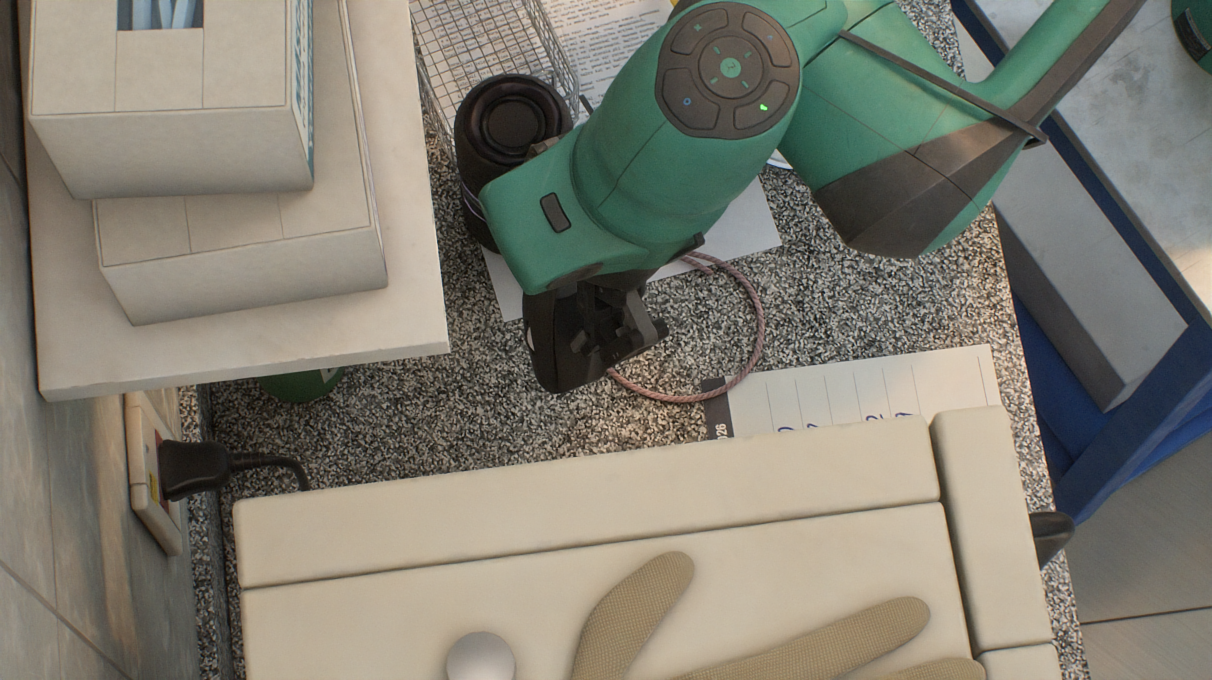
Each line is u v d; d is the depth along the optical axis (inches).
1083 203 87.53
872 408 60.81
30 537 37.48
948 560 40.97
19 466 37.31
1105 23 43.57
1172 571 95.67
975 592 40.79
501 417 60.66
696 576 40.82
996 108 43.27
